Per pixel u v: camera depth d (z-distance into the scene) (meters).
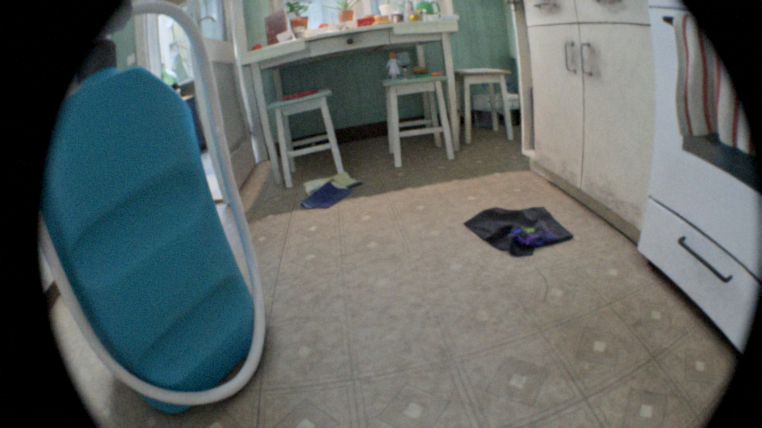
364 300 0.825
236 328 0.643
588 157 0.952
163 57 2.911
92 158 0.318
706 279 0.490
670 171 0.574
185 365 0.524
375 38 1.472
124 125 0.363
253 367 0.621
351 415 0.533
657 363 0.482
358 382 0.602
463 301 0.777
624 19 0.565
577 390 0.499
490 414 0.500
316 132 2.274
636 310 0.629
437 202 1.270
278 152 2.282
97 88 0.291
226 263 0.626
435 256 0.958
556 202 1.161
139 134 0.395
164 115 0.433
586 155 0.961
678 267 0.592
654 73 0.551
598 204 1.031
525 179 1.381
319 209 1.351
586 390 0.492
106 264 0.377
